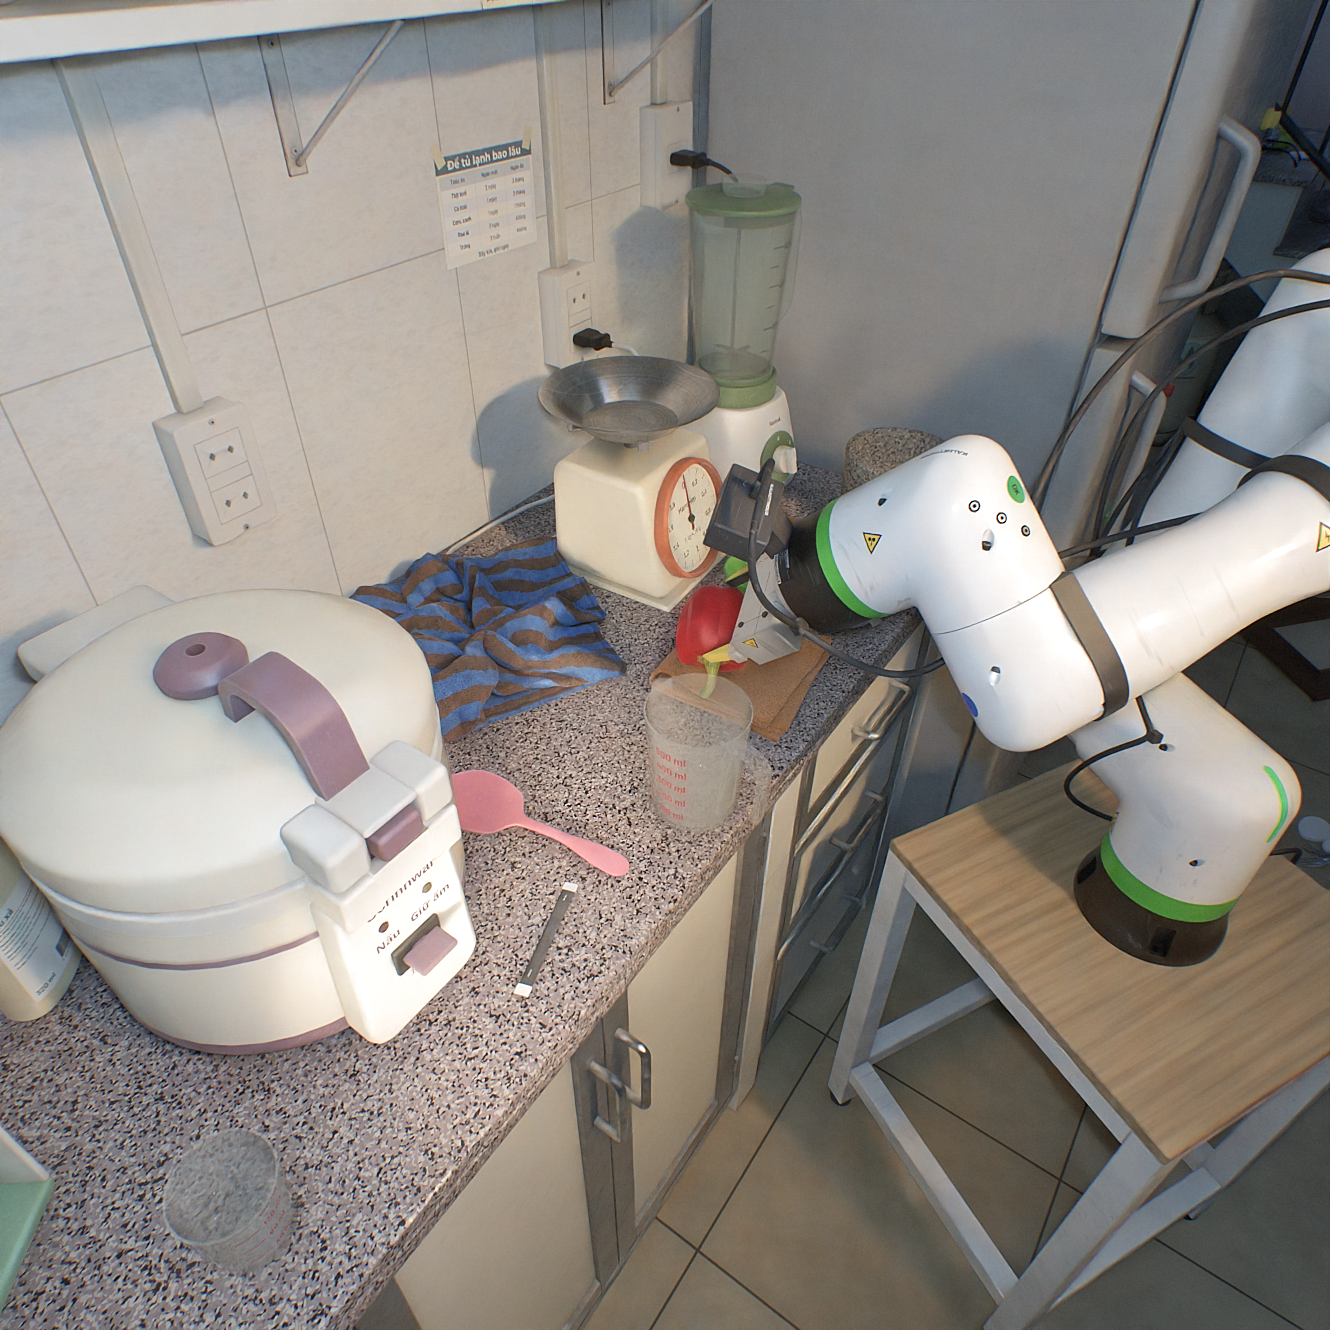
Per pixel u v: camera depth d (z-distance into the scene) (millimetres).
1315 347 787
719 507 720
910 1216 1368
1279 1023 922
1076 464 1228
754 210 1067
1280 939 996
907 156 1149
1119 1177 893
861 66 1126
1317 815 1970
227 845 522
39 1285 572
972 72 1061
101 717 569
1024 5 1000
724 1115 1479
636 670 1027
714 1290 1294
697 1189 1395
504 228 1093
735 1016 1241
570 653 991
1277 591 652
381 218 951
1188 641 644
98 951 576
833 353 1348
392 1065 681
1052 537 1301
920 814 1744
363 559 1108
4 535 769
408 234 986
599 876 812
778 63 1180
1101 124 1016
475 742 939
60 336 747
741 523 718
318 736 531
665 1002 985
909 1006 1626
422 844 575
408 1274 705
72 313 748
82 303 751
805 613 750
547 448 1317
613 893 799
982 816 1126
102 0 544
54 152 697
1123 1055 896
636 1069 990
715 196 1104
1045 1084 1521
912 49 1084
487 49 980
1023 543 632
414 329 1040
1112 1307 1282
